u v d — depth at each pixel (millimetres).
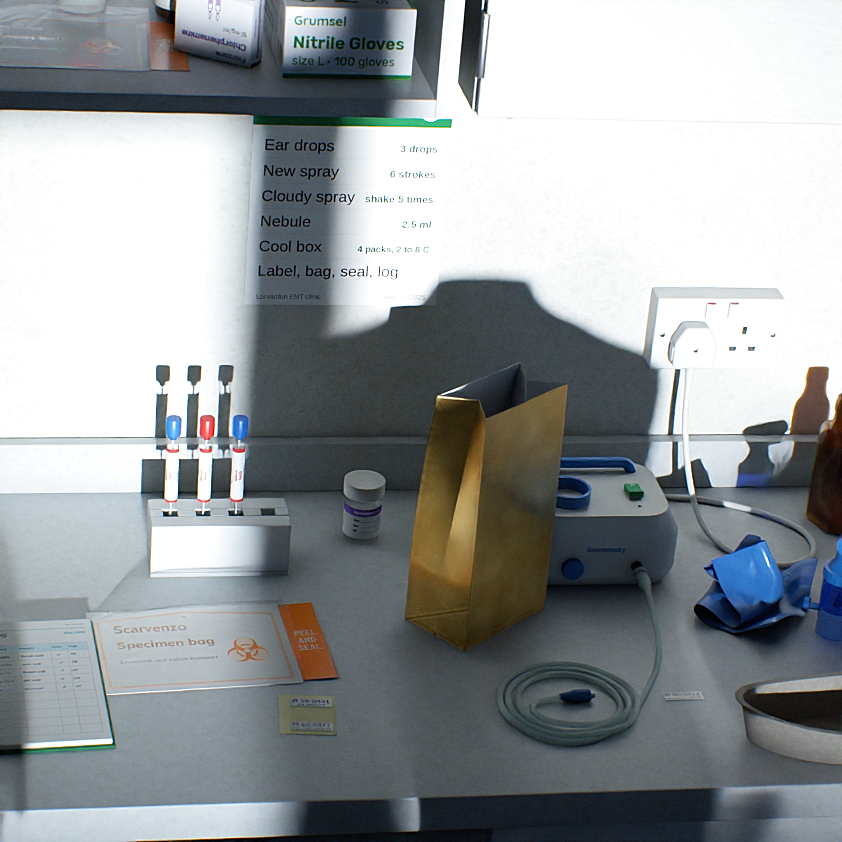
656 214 2671
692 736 2356
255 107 2197
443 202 2619
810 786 2300
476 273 2667
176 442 2681
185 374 2663
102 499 2677
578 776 2280
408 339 2689
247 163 2564
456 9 2187
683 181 2659
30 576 2519
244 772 2242
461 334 2697
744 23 2240
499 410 2481
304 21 2222
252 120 2543
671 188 2660
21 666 2354
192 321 2635
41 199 2544
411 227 2626
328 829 2228
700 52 2245
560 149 2617
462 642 2456
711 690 2432
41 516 2632
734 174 2665
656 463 2792
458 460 2408
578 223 2660
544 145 2612
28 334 2610
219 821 2203
